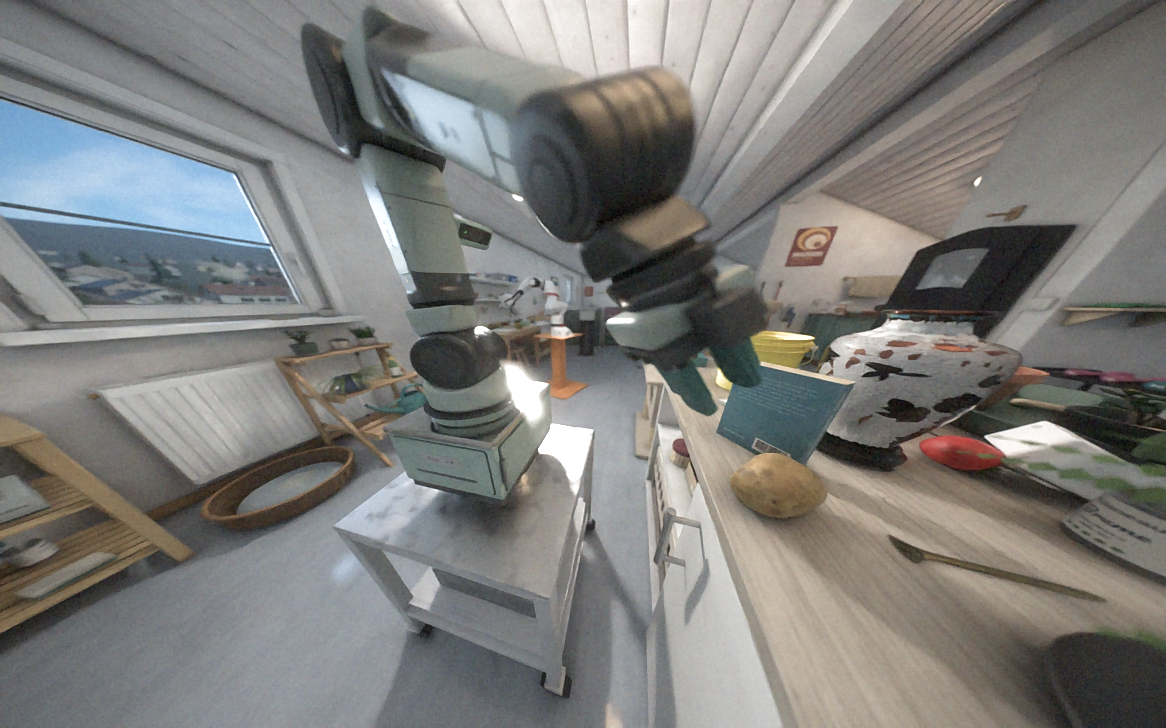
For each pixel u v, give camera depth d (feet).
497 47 2.495
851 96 3.940
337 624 1.979
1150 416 1.016
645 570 2.368
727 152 4.271
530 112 0.289
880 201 7.993
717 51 2.544
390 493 1.463
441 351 1.020
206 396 2.976
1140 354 3.579
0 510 1.798
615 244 0.372
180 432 2.828
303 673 1.718
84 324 2.530
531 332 8.317
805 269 9.763
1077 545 0.705
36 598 1.916
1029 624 0.534
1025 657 0.485
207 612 2.059
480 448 1.028
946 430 1.332
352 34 0.523
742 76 2.828
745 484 0.787
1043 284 3.764
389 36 0.476
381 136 0.726
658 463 2.866
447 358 1.032
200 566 2.419
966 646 0.500
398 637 1.901
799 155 5.810
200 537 2.718
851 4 1.972
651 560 2.289
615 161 0.299
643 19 2.253
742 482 0.797
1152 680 0.419
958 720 0.412
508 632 1.550
